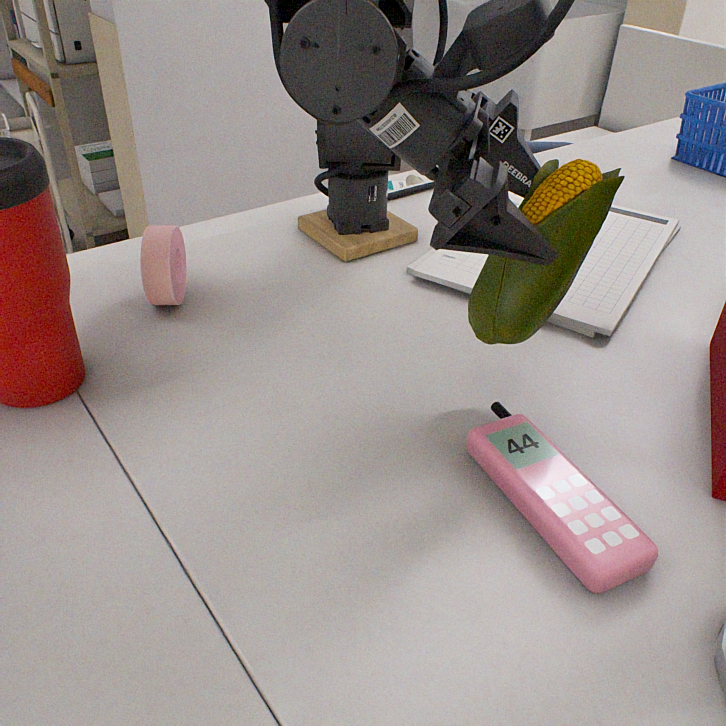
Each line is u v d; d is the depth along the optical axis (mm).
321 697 343
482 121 450
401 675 353
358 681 350
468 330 611
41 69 2494
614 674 356
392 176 1569
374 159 664
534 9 386
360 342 592
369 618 379
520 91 2313
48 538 416
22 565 400
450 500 450
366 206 707
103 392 529
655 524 438
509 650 366
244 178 2615
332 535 424
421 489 457
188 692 343
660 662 362
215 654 359
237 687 346
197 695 342
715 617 385
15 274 447
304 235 753
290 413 515
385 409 521
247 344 585
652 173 930
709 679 355
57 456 472
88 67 2480
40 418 503
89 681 346
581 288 652
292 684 348
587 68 2370
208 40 2287
